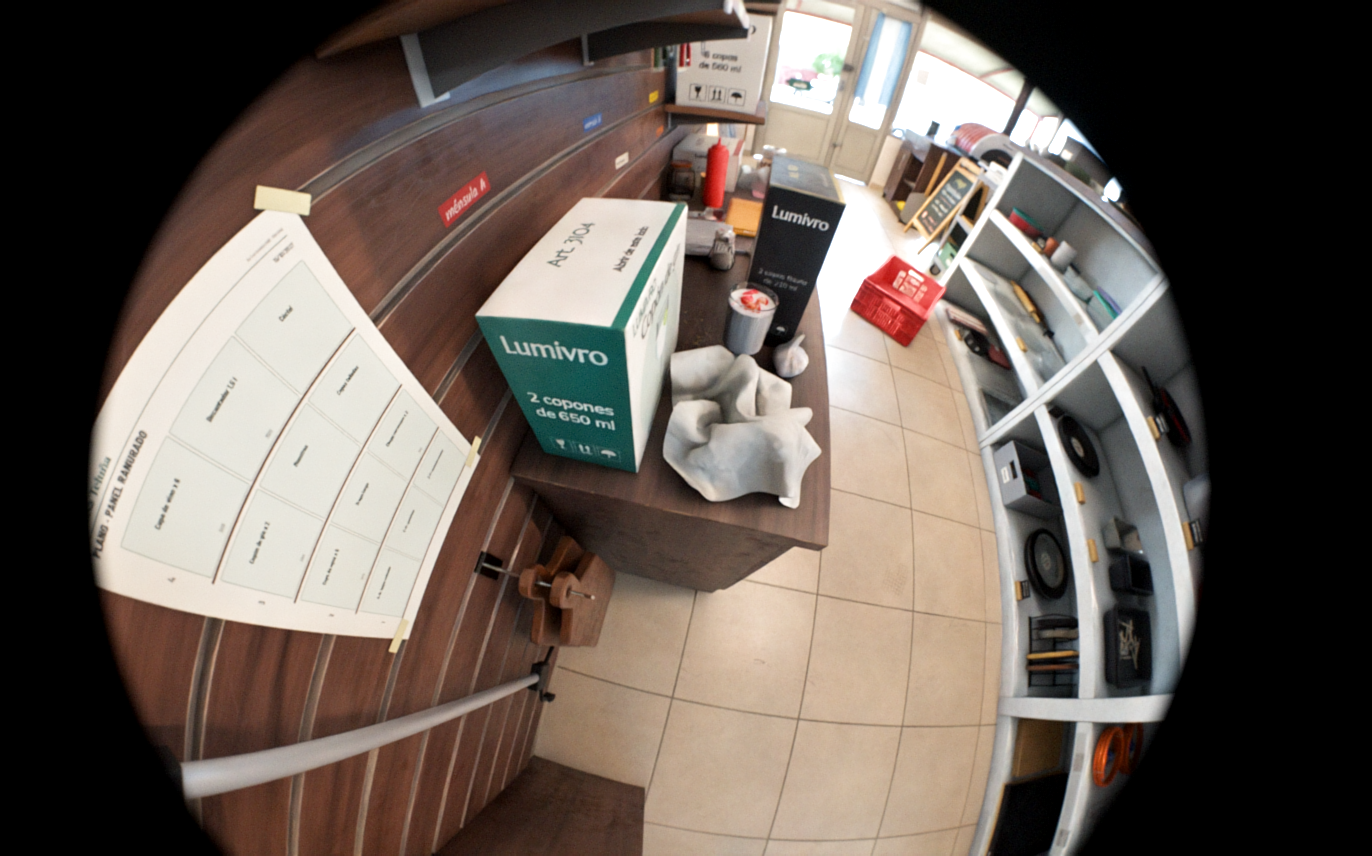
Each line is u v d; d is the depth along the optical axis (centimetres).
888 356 146.0
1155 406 43.9
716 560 63.4
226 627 10.6
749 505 41.1
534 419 36.6
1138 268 44.4
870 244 198.7
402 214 16.5
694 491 41.9
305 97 5.9
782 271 39.6
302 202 9.6
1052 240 74.7
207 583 9.5
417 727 21.4
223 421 9.8
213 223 5.7
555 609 51.8
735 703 89.1
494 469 39.7
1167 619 37.7
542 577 44.3
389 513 23.9
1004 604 94.2
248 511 12.0
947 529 109.3
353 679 20.9
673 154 74.3
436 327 24.2
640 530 57.0
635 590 102.9
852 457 121.7
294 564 15.5
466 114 17.0
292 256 10.6
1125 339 47.9
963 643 91.7
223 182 5.1
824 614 98.9
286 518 14.7
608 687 91.4
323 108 7.3
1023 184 80.5
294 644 15.5
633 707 89.1
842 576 103.6
